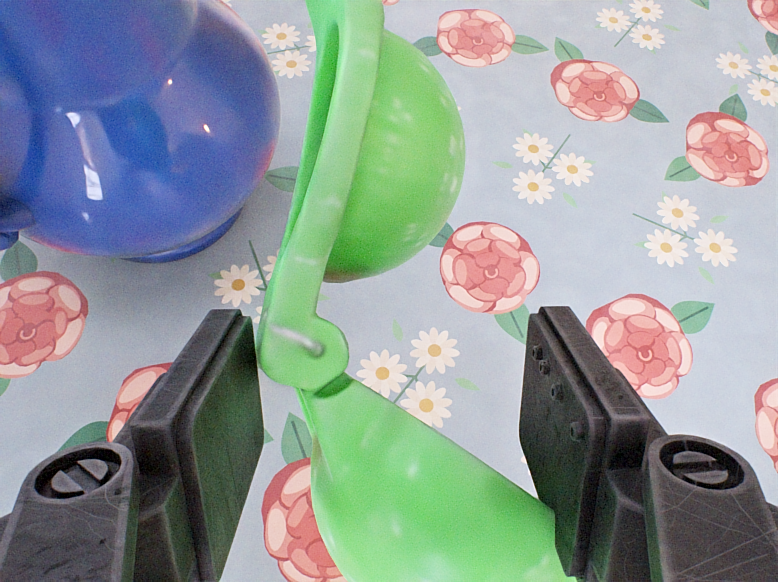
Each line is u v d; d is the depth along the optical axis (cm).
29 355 29.1
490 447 28.4
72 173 22.2
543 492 10.2
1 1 16.7
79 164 22.1
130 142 22.3
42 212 23.0
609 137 37.5
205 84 23.6
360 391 10.2
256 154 26.1
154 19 20.6
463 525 9.2
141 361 29.3
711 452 7.4
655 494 6.5
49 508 6.4
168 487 7.5
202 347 9.4
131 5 19.4
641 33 42.0
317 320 10.1
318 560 25.8
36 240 24.9
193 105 23.3
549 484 9.8
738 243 34.5
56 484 6.8
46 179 22.3
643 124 38.2
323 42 12.4
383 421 10.0
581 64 40.3
